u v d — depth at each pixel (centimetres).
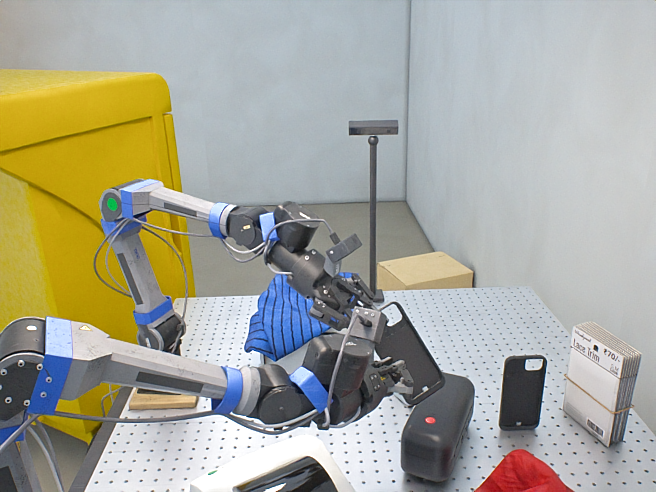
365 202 499.6
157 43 449.2
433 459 94.9
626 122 151.3
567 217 187.9
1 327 198.7
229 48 452.3
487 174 270.2
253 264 378.0
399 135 481.0
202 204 104.2
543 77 202.9
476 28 279.2
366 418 114.9
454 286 294.6
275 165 486.3
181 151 479.4
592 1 166.8
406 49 457.1
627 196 152.1
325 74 461.7
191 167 484.4
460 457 104.4
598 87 165.1
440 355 135.6
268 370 70.8
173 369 62.5
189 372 63.4
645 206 144.1
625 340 155.6
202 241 420.2
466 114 301.9
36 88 159.0
